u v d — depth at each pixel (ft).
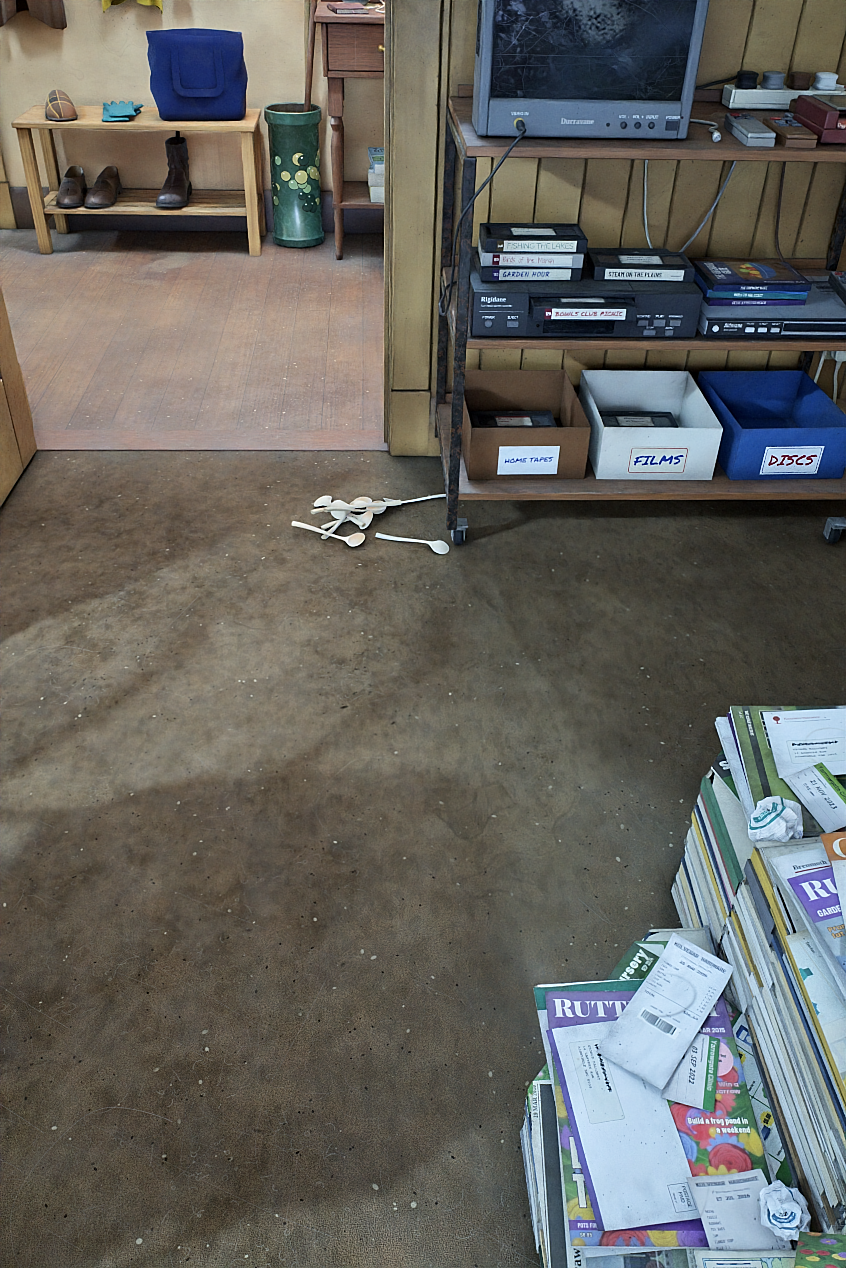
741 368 7.969
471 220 5.737
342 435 8.506
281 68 12.098
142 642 6.227
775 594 6.798
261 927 4.586
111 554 7.003
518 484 6.911
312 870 4.851
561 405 7.673
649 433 6.798
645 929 4.624
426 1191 3.690
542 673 6.076
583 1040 3.798
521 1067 4.079
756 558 7.150
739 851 4.040
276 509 7.539
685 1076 3.675
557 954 4.507
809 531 7.460
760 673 6.123
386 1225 3.595
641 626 6.476
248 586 6.733
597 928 4.623
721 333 6.236
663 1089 3.638
